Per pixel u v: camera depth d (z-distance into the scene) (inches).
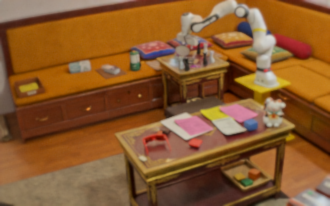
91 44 177.31
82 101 155.23
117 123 162.60
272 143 104.86
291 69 157.30
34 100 146.66
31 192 123.06
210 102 136.13
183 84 145.00
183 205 108.09
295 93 140.83
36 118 149.84
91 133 156.23
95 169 133.38
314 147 138.36
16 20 160.86
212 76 148.96
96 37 177.09
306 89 139.54
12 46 163.28
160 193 113.34
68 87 152.46
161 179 93.85
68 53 174.42
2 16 161.19
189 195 111.83
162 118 164.51
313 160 131.25
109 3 175.73
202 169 97.96
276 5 181.59
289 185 120.25
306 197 87.55
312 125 136.84
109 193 121.43
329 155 133.16
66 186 125.41
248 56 167.71
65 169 134.05
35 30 164.92
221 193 111.77
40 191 123.42
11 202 118.67
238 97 178.65
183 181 117.87
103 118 161.23
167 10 186.39
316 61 164.28
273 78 134.81
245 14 129.70
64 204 117.34
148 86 164.53
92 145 148.07
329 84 142.42
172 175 94.77
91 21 173.54
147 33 186.47
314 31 163.29
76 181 127.66
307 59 167.16
